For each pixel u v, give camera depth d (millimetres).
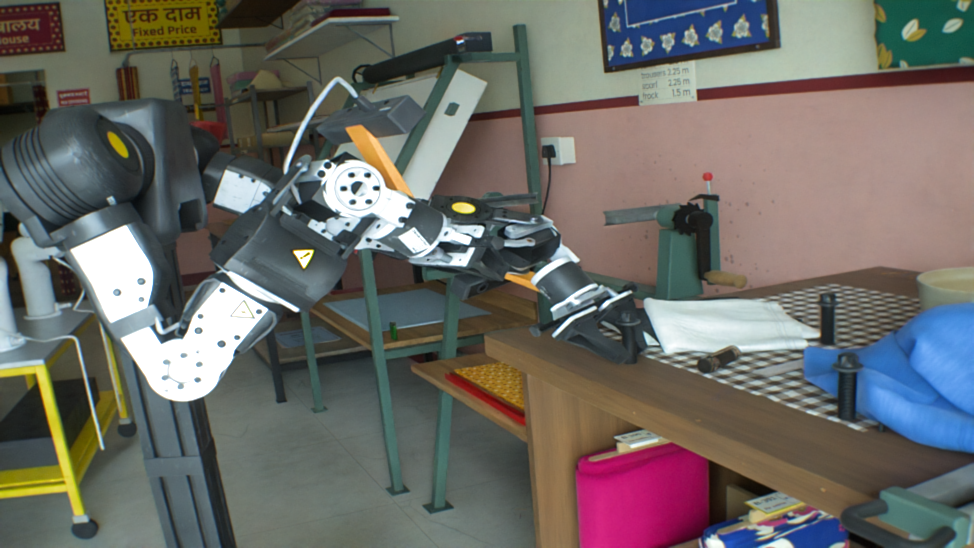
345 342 3635
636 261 2147
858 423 719
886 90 1358
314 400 3270
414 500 2399
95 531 2232
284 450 2869
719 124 1763
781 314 1042
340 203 703
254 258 691
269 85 4687
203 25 6309
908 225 1375
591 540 1149
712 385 865
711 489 1328
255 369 3963
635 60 1968
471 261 773
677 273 1536
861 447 668
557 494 1212
